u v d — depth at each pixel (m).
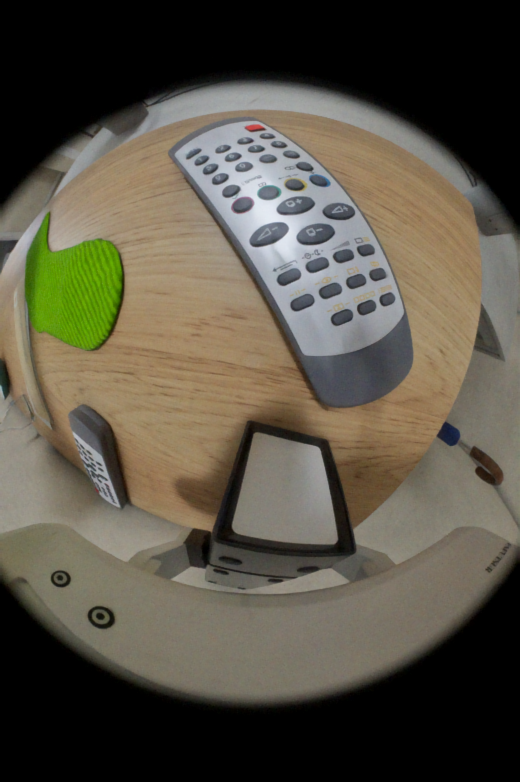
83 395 0.115
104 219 0.052
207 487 0.134
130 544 0.140
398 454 0.099
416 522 0.200
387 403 0.085
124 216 0.053
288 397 0.092
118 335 0.088
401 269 0.054
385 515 0.232
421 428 0.088
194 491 0.140
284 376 0.087
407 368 0.056
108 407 0.114
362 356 0.057
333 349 0.059
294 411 0.094
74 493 0.160
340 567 0.051
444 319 0.058
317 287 0.050
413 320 0.064
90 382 0.107
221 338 0.083
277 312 0.058
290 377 0.087
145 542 0.152
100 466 0.123
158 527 0.180
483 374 0.387
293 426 0.098
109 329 0.084
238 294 0.074
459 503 0.203
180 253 0.066
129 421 0.116
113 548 0.123
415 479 0.318
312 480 0.071
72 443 0.161
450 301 0.051
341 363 0.060
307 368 0.064
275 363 0.085
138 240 0.062
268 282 0.053
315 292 0.051
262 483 0.065
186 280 0.072
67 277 0.063
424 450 0.095
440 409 0.080
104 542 0.124
